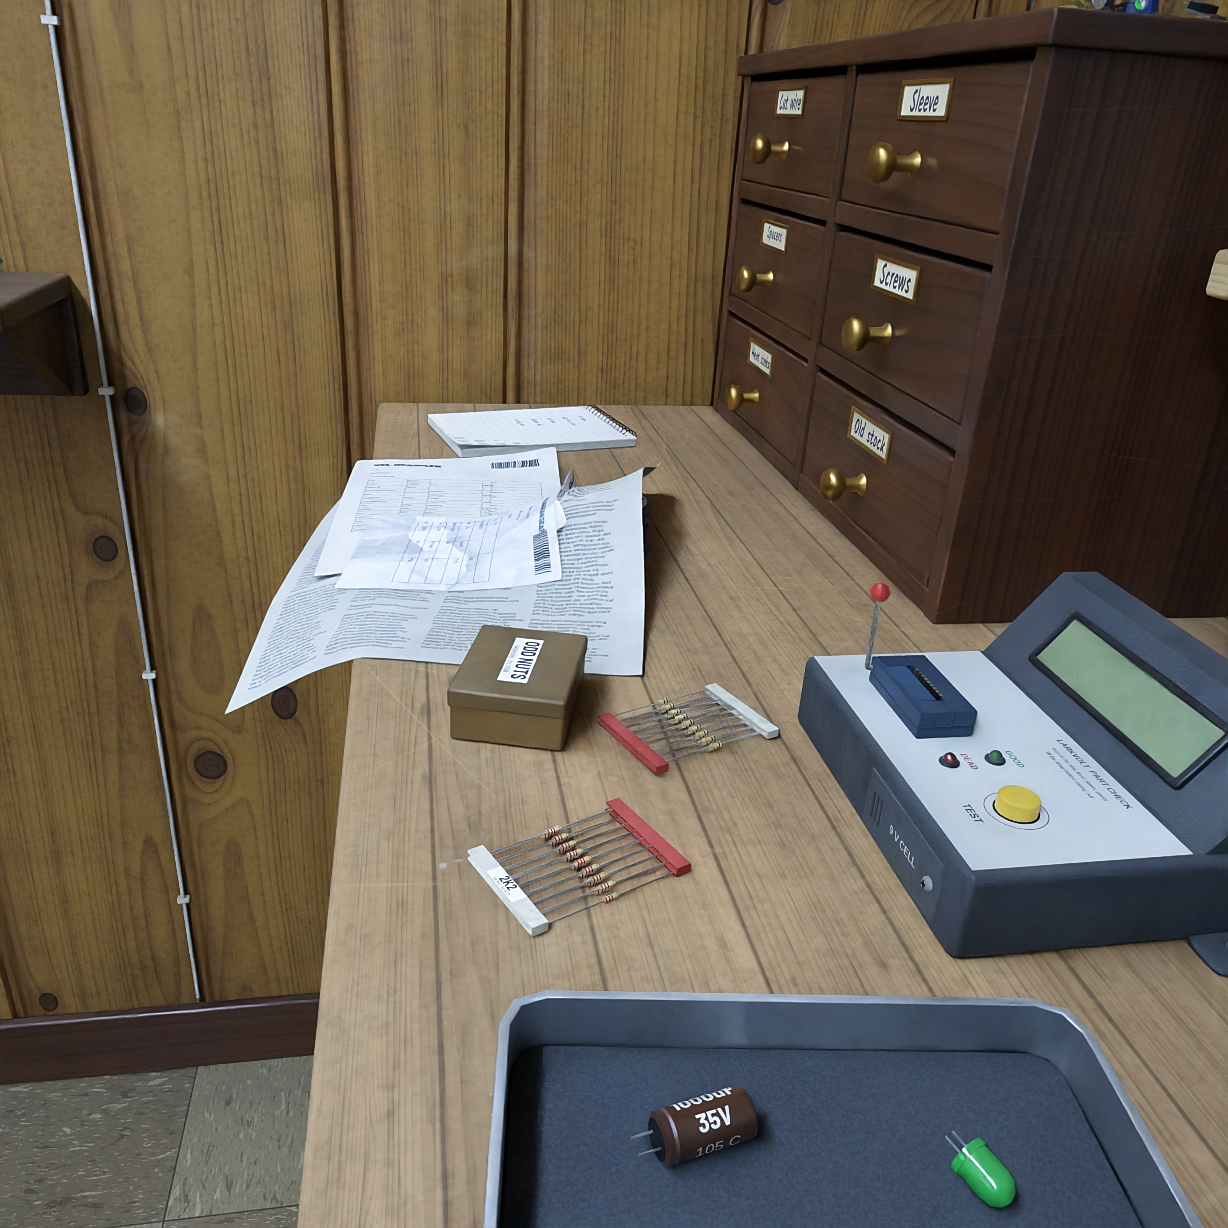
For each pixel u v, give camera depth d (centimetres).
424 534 64.1
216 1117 117.8
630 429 85.5
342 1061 28.7
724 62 88.1
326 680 106.5
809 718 44.7
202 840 112.4
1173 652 38.7
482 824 38.7
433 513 67.7
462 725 43.3
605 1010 28.6
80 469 93.5
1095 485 54.5
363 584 57.2
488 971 32.0
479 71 85.3
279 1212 108.1
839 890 36.4
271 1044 124.1
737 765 43.1
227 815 111.3
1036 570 56.1
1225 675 37.1
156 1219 106.8
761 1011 28.8
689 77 88.1
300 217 87.7
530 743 43.3
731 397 83.9
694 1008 28.7
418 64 84.4
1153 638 39.8
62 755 105.1
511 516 65.2
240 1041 123.1
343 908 34.2
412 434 84.5
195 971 118.8
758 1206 25.0
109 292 87.8
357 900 34.6
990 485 53.4
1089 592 43.5
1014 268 48.7
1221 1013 32.1
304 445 95.9
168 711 105.1
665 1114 25.8
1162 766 36.3
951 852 33.2
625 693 48.1
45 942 114.3
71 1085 120.6
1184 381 52.8
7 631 98.7
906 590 59.6
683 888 36.0
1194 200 48.8
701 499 73.6
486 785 40.9
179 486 95.6
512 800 40.1
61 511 94.8
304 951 120.9
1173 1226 23.9
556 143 88.6
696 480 77.5
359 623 53.1
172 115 83.0
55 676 101.4
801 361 75.4
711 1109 25.9
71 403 90.9
